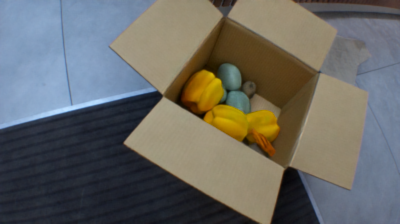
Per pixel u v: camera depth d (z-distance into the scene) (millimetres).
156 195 573
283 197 636
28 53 649
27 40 666
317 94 547
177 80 503
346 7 1069
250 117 623
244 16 596
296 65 603
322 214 636
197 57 566
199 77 583
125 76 688
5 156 516
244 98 665
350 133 489
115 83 672
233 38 634
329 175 443
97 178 558
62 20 723
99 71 677
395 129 845
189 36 525
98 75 671
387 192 713
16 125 557
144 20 478
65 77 646
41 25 699
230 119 554
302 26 596
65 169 547
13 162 517
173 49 498
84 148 580
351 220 644
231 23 602
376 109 860
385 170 749
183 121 446
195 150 415
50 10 731
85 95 638
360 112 517
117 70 691
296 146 482
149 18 484
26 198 491
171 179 597
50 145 561
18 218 463
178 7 527
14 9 703
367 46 1021
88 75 664
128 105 653
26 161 528
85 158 570
